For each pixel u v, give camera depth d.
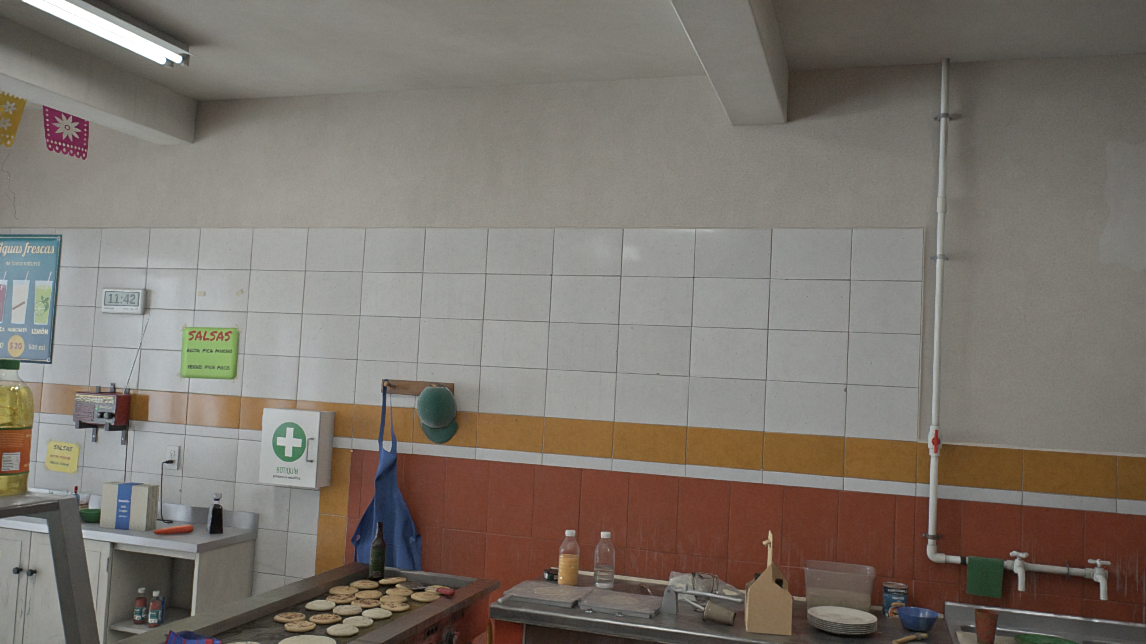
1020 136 3.452
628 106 3.930
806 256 3.654
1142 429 3.264
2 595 4.252
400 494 4.064
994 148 3.477
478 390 4.043
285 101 4.464
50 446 4.747
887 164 3.591
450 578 3.522
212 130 4.584
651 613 3.176
